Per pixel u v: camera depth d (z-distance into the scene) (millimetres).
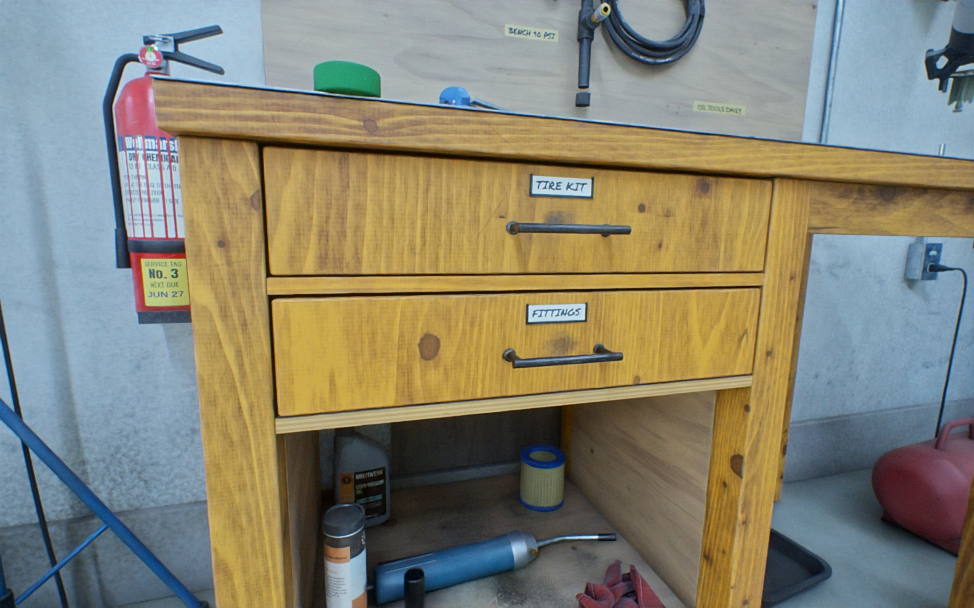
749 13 1209
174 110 374
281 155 418
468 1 999
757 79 1248
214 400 433
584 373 548
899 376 1639
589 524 987
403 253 463
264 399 446
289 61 917
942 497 1138
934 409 1687
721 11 1184
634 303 553
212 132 386
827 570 1060
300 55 921
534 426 1222
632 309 554
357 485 933
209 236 411
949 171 653
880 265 1524
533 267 507
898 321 1592
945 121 1510
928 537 1200
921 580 1093
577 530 966
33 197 847
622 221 531
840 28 1301
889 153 614
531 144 467
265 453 454
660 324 569
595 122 484
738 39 1211
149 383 949
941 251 1528
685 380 602
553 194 500
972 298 1692
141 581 980
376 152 465
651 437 849
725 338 603
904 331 1610
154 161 770
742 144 542
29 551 910
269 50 904
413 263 468
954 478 1140
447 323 488
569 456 1174
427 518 997
